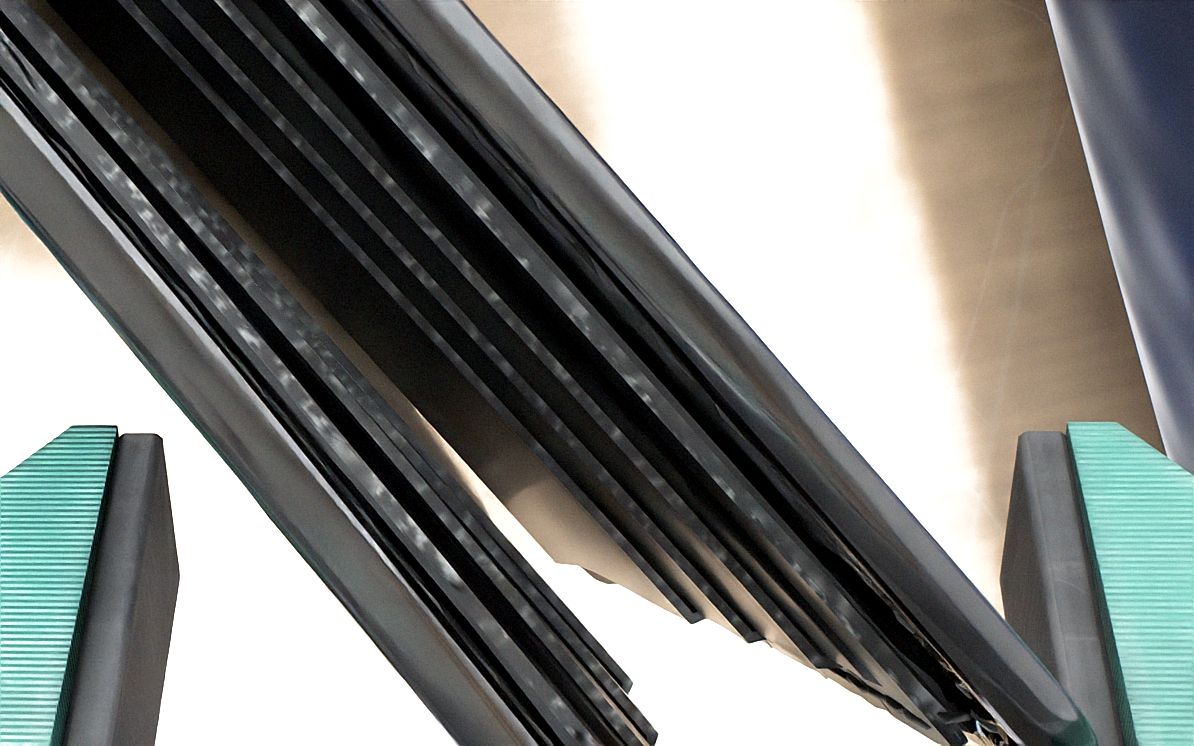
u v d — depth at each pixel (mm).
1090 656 109
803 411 98
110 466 123
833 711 190
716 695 190
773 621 117
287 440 97
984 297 189
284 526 97
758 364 98
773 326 189
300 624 189
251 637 190
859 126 188
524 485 164
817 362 189
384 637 97
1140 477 116
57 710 111
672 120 188
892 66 188
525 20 188
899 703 112
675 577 136
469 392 145
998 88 188
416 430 189
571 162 97
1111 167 174
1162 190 171
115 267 97
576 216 97
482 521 140
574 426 127
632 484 125
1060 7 175
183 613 189
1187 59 168
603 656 140
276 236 176
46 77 108
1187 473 116
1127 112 172
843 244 189
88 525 119
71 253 97
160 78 156
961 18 188
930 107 188
